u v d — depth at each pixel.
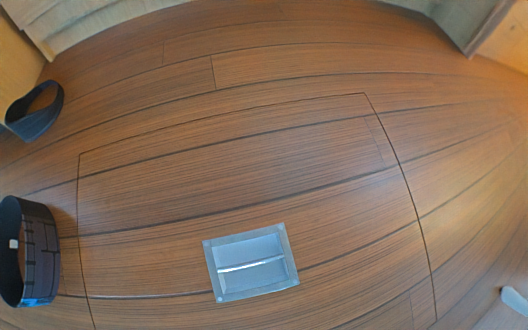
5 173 0.261
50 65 0.388
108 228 0.248
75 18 0.328
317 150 0.301
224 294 0.227
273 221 0.264
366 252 0.249
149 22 0.424
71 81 0.353
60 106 0.319
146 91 0.334
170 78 0.345
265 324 0.214
